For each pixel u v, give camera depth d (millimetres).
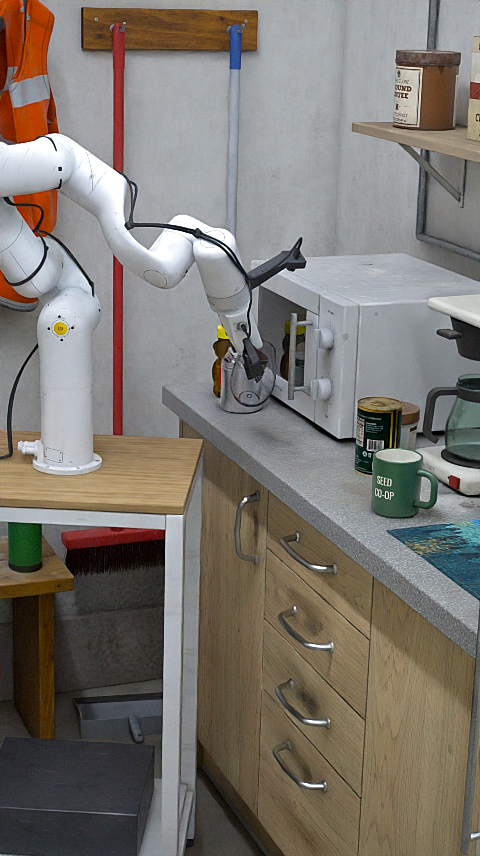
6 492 2670
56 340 2708
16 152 2566
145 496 2670
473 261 3218
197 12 3540
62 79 3489
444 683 2271
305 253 3827
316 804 2764
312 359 2962
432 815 2341
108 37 3481
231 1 3581
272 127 3704
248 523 2970
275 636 2885
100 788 2958
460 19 3189
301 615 2759
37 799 2913
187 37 3547
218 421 3023
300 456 2821
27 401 3670
